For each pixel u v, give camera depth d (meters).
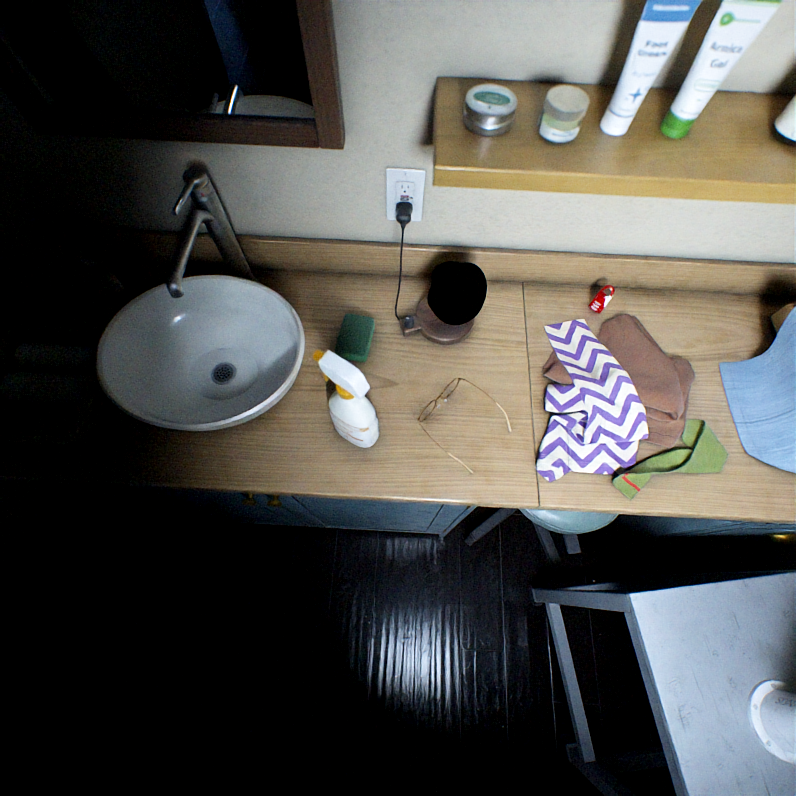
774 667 0.823
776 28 0.544
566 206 0.811
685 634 0.843
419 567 1.563
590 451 0.819
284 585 1.532
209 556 1.566
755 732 0.777
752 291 0.978
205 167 0.774
